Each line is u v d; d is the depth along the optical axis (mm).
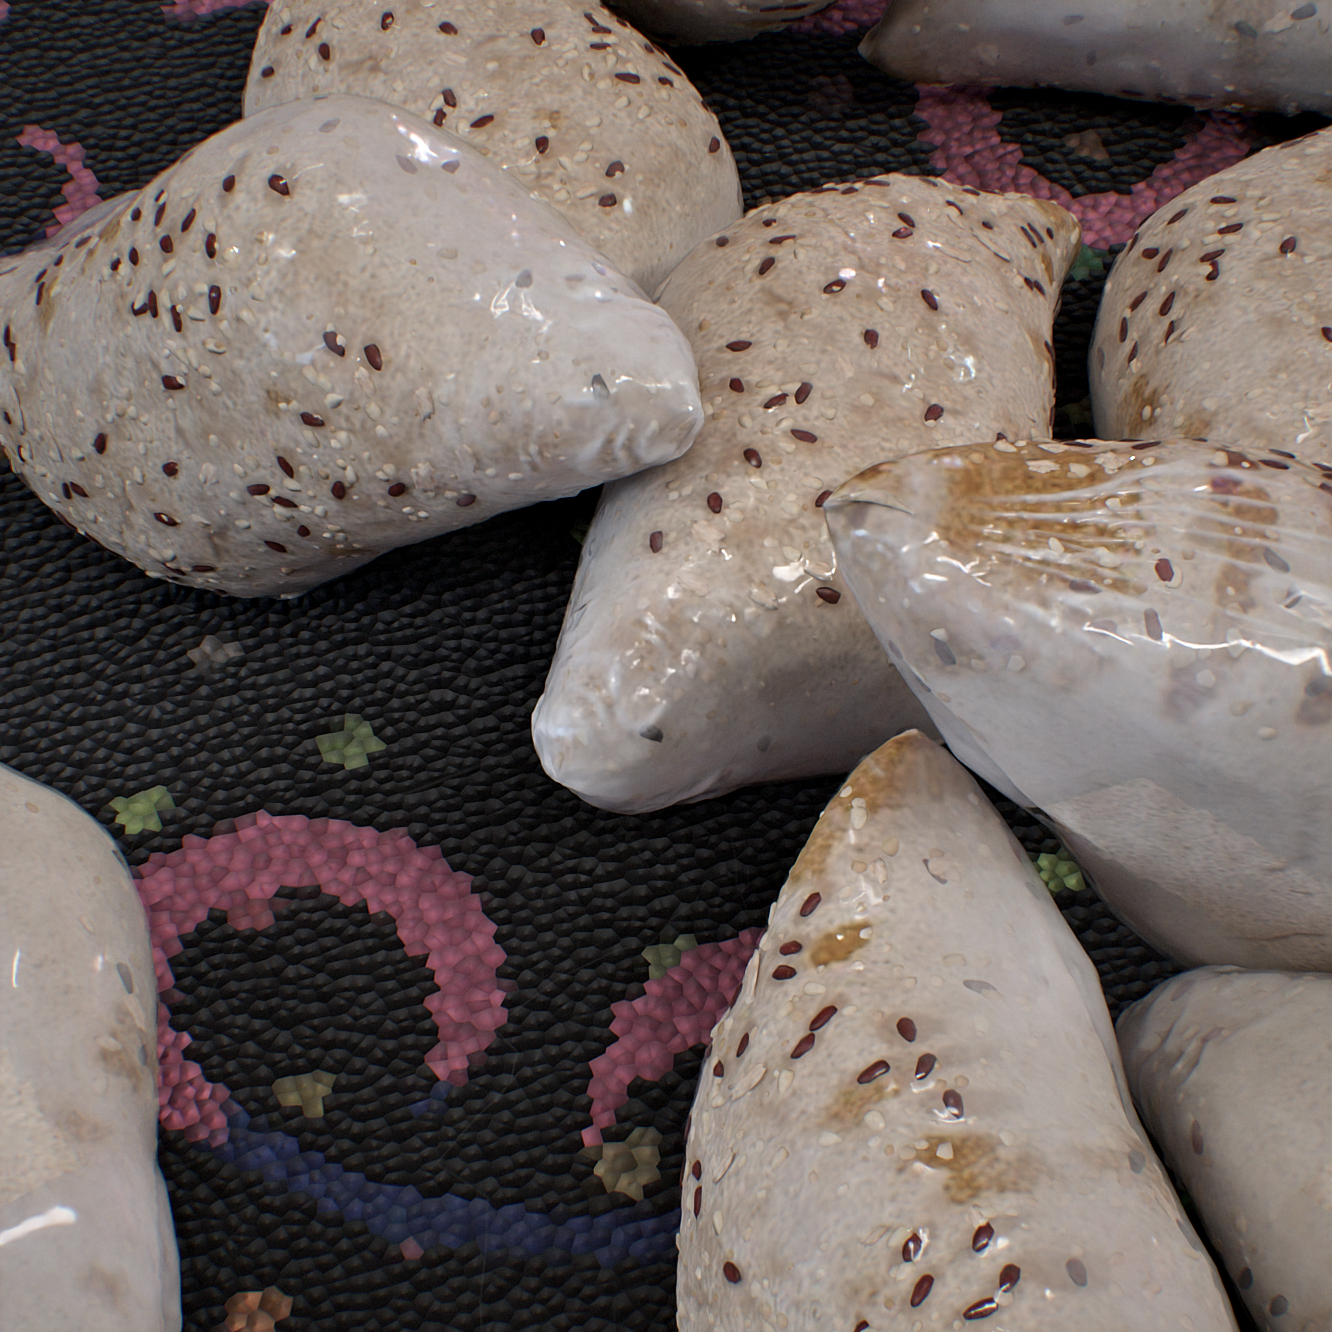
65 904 418
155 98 590
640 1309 430
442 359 444
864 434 460
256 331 450
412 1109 451
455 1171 445
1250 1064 407
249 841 482
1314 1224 390
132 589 514
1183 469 387
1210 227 496
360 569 516
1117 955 464
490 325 445
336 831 482
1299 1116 398
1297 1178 394
